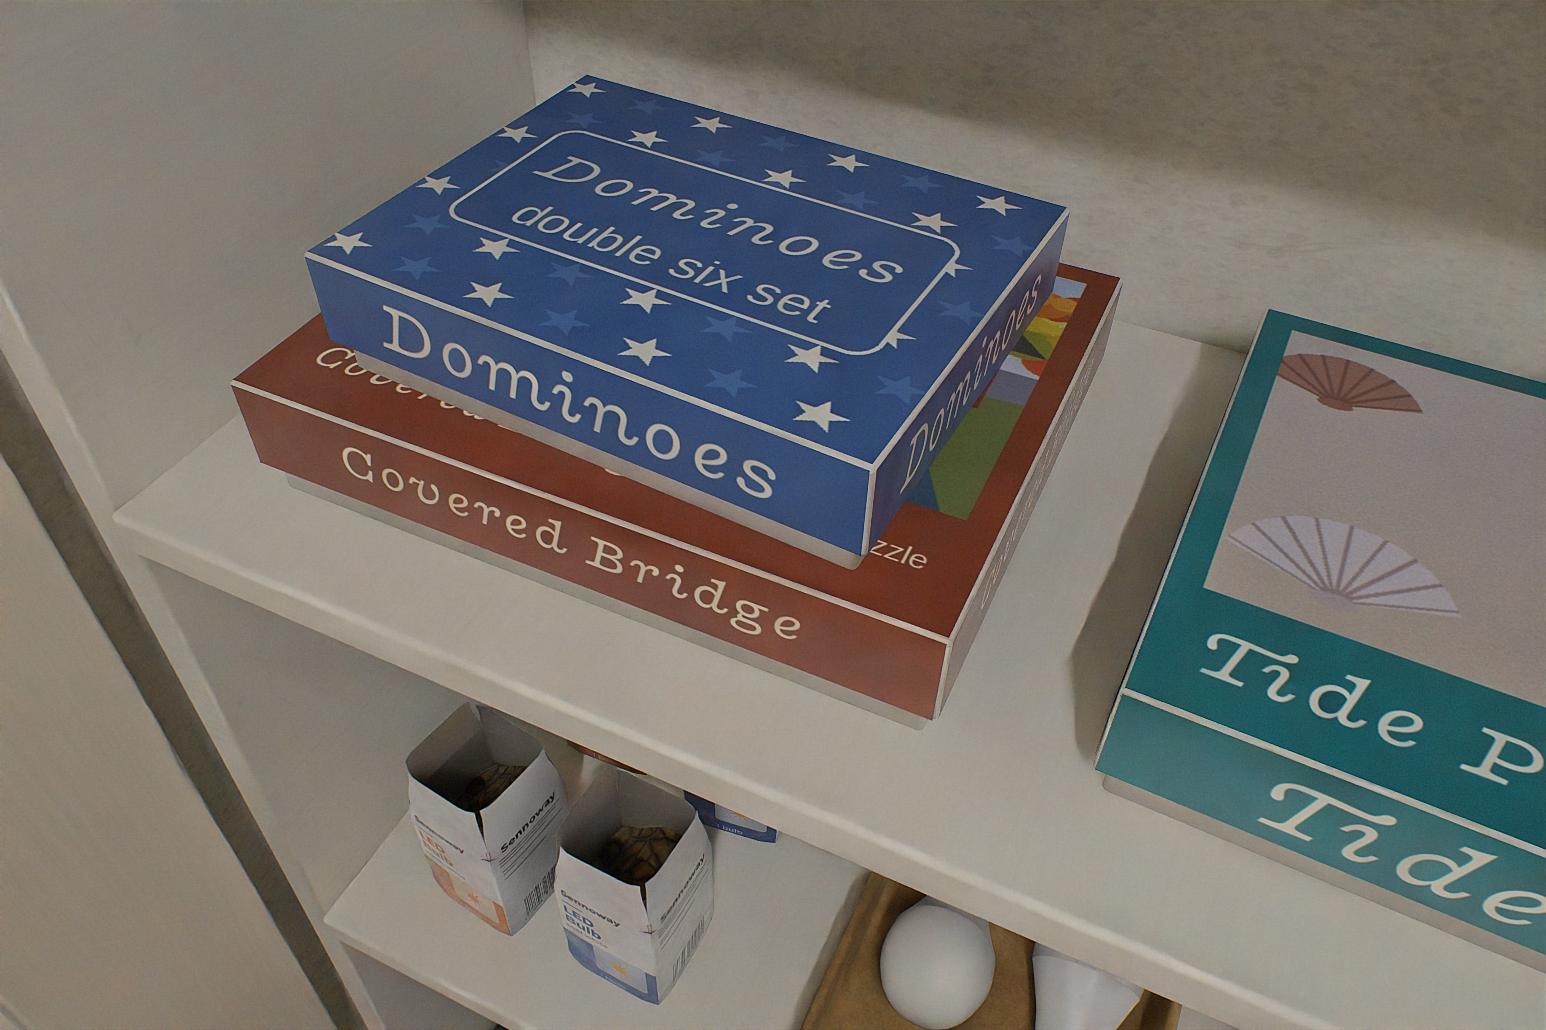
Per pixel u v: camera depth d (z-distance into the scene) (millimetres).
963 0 484
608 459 383
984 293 378
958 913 612
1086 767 370
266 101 452
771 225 406
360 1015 831
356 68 489
